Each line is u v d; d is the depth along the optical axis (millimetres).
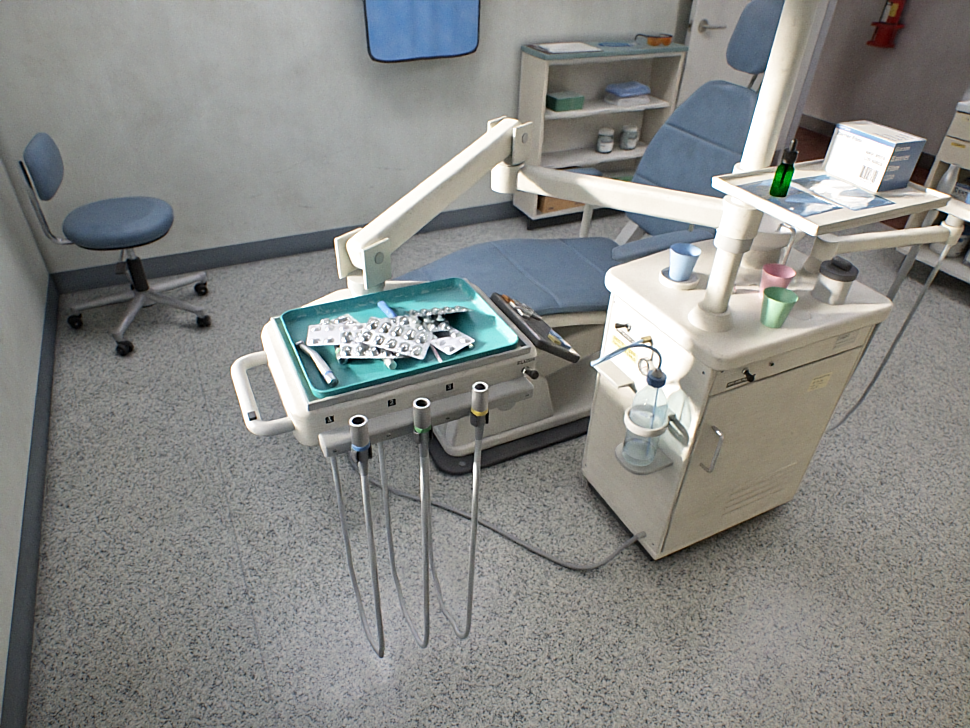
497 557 1776
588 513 1916
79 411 2207
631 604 1671
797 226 996
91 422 2164
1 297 2023
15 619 1481
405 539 1815
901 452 2184
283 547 1778
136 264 2545
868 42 4693
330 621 1602
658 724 1428
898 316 2931
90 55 2423
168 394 2298
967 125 2810
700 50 3485
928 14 4428
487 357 1006
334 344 999
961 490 2048
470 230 3533
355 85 2912
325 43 2762
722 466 1592
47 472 1974
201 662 1506
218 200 2919
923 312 2969
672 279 1537
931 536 1891
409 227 1173
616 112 3608
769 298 1353
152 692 1446
